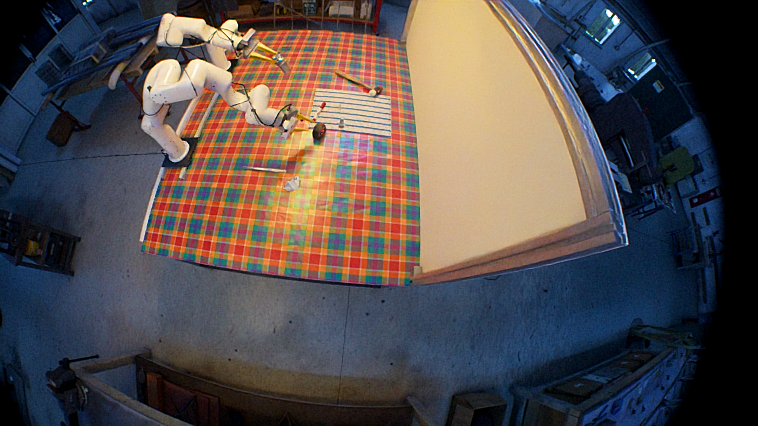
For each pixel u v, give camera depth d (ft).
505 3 1.064
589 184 0.688
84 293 4.694
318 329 5.259
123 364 3.475
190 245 3.027
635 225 7.245
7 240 2.277
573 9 7.933
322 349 5.139
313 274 3.070
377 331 5.336
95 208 5.462
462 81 2.088
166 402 3.653
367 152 3.596
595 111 4.576
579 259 6.276
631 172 3.524
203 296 5.209
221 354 4.876
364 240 3.234
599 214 0.625
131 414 2.002
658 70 5.401
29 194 5.183
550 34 5.147
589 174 0.689
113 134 6.266
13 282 3.998
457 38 2.064
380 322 5.397
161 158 6.099
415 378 5.064
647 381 2.464
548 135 1.026
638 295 6.138
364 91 3.961
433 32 2.788
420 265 3.166
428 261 2.901
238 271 4.738
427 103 3.228
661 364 2.587
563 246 0.825
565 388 4.047
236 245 3.087
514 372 5.156
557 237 0.868
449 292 5.686
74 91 4.470
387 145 3.660
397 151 3.644
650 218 7.700
